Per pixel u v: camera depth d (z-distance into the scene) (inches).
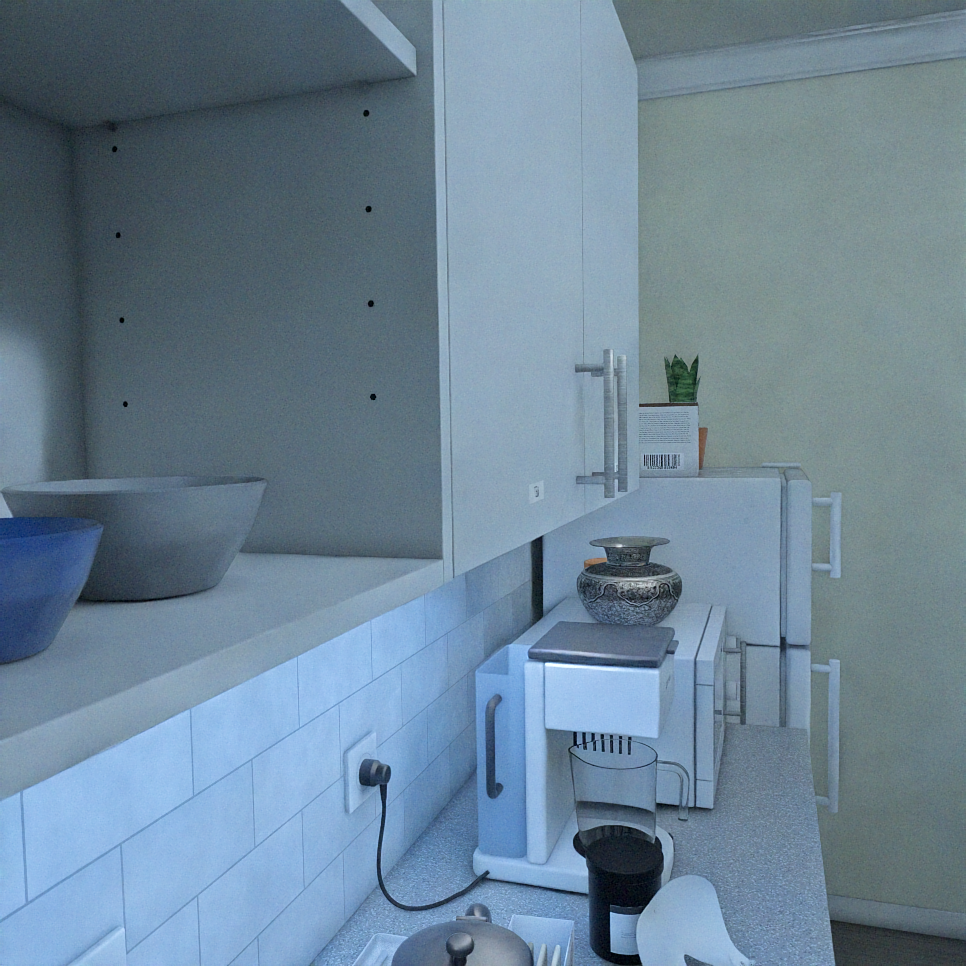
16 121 24.21
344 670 45.08
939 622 101.49
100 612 16.97
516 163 29.66
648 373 110.13
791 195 103.46
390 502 23.62
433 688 57.03
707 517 75.54
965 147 97.44
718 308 106.93
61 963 27.12
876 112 100.02
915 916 104.25
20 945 25.63
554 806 49.90
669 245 108.27
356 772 45.64
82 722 11.04
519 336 30.12
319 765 42.62
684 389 89.94
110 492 16.54
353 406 23.77
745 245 105.46
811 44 99.83
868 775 105.06
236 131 24.35
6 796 9.95
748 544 74.61
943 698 101.90
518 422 30.06
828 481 104.28
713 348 107.43
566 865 48.21
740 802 59.15
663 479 76.55
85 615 16.71
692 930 41.74
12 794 10.03
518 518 30.12
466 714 63.27
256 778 37.39
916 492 101.34
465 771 63.13
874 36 97.87
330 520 24.23
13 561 12.39
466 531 24.97
